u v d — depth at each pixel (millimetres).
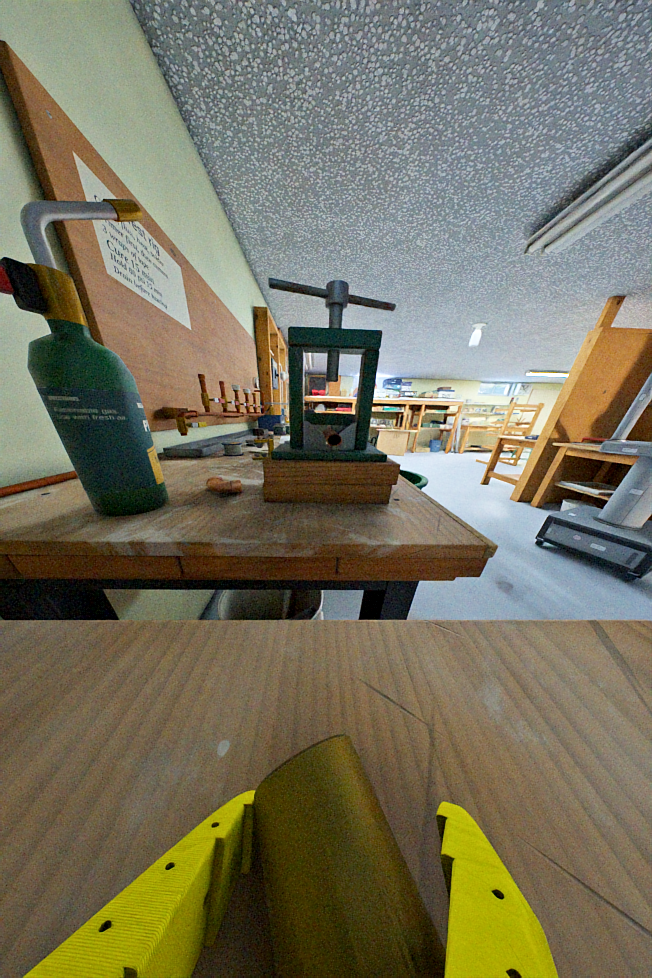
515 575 1282
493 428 5446
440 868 55
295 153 825
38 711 82
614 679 97
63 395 205
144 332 577
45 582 308
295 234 1197
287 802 51
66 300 198
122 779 67
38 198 371
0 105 324
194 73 637
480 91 656
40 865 54
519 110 694
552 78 627
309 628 116
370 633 114
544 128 734
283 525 257
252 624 118
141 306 564
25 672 93
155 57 610
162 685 90
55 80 389
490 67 611
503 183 909
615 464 2105
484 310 1969
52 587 312
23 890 51
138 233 547
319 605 678
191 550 223
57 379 200
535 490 2370
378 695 89
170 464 534
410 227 1132
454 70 618
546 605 1079
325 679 94
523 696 90
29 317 365
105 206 208
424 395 5234
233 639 109
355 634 114
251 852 53
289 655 103
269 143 797
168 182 680
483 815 63
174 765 70
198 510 290
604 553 1310
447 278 1535
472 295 1736
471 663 102
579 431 2101
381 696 89
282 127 751
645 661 105
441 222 1098
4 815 61
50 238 389
